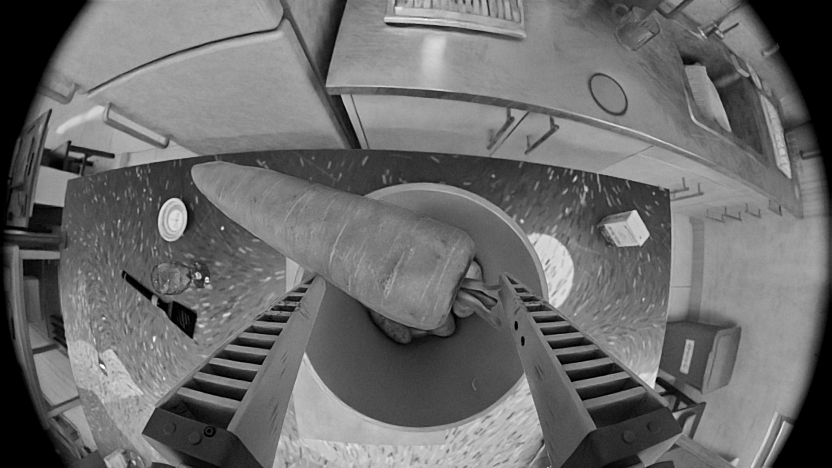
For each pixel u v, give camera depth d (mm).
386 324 502
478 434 568
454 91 438
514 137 685
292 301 134
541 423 97
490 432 569
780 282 656
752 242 867
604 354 97
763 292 767
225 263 554
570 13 453
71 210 528
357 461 556
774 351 621
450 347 471
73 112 1188
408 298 140
